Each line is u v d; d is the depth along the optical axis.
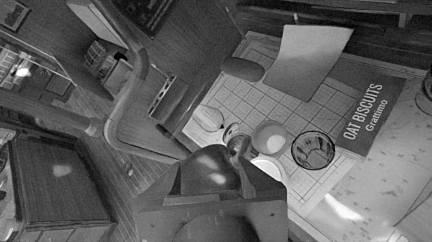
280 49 0.586
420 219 0.359
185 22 0.660
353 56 0.513
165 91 0.693
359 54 0.508
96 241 1.835
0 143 2.249
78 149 2.749
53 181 1.821
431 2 0.306
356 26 0.513
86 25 2.328
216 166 0.232
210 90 0.721
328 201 0.445
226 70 0.660
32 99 0.497
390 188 0.400
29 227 1.387
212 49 0.782
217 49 0.769
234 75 0.645
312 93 0.527
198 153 0.245
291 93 0.557
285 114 0.551
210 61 0.767
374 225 0.395
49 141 2.534
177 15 0.632
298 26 0.488
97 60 2.177
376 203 0.404
